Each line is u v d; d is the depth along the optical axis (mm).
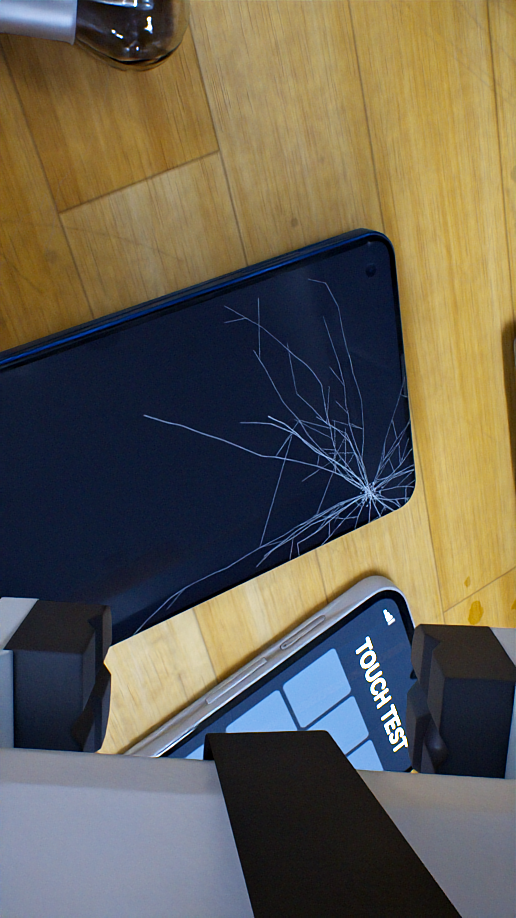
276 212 190
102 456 180
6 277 167
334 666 234
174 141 174
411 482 223
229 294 180
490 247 221
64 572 186
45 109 160
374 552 240
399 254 209
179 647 220
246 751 53
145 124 170
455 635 98
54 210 167
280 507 206
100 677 103
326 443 206
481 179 212
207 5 167
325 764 51
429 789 52
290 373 194
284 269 184
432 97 198
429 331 222
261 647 233
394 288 199
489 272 224
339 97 187
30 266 169
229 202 184
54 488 178
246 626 228
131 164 171
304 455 204
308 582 233
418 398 228
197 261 185
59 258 171
